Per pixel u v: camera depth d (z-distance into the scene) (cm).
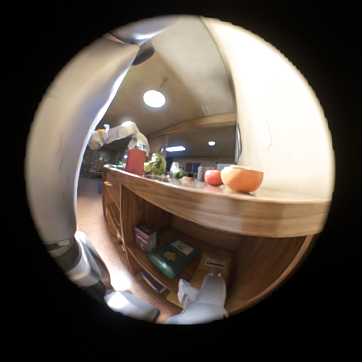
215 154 489.7
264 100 15.0
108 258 33.1
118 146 541.7
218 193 8.4
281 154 13.2
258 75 9.4
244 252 18.3
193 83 99.2
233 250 30.1
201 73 75.5
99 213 98.4
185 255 26.2
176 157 710.6
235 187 9.7
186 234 51.2
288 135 8.6
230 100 116.0
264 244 9.6
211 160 534.2
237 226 6.3
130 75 73.8
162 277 15.4
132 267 26.8
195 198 9.7
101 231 63.3
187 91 120.2
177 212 10.8
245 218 6.0
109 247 46.9
